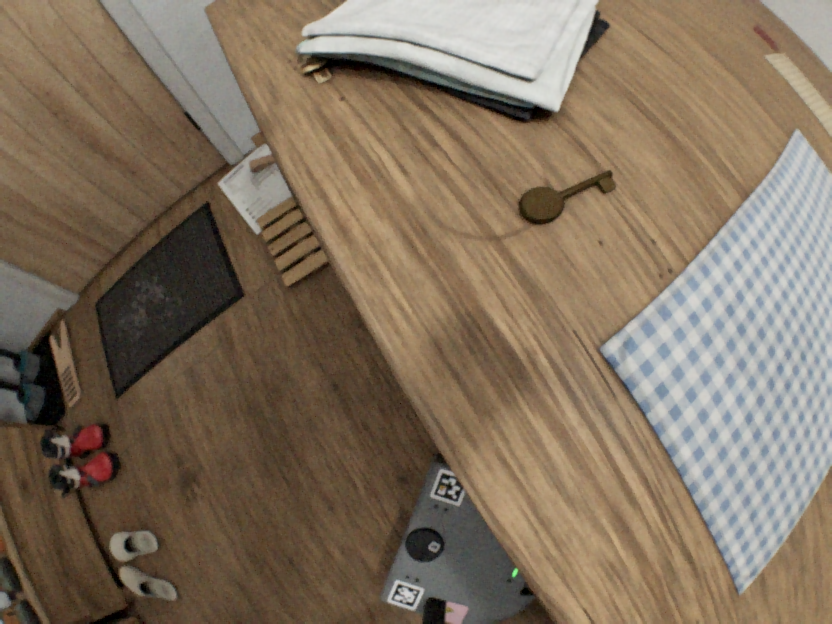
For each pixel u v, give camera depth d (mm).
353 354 922
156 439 912
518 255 157
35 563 468
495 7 181
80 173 730
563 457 135
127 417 937
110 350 996
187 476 877
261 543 818
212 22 246
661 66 182
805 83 176
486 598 607
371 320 157
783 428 120
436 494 675
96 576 681
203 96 832
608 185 158
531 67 152
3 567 336
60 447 757
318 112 189
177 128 867
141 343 990
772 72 182
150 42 569
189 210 1095
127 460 902
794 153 156
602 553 122
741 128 166
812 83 179
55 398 982
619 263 152
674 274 148
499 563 626
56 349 998
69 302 1045
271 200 1060
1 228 595
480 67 162
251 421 903
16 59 304
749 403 127
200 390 936
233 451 886
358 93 190
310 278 983
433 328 153
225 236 1048
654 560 117
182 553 817
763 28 204
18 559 403
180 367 959
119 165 820
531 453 137
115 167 815
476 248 159
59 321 1069
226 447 891
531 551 126
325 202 172
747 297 140
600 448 134
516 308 152
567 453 135
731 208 153
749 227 147
